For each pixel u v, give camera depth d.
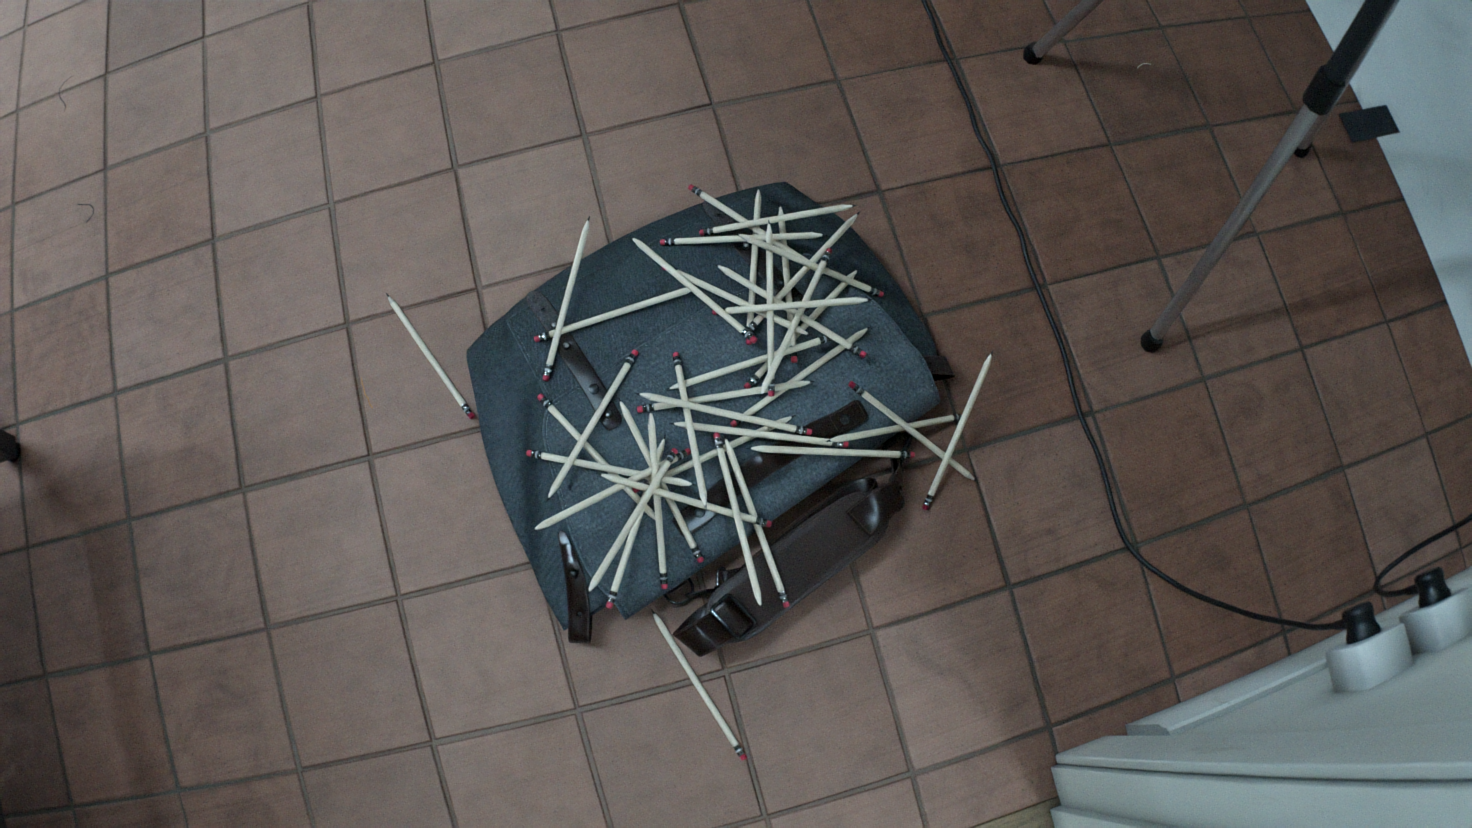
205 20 1.396
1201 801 0.780
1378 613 1.209
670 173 1.338
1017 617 1.205
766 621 1.162
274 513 1.209
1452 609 0.858
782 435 1.177
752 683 1.176
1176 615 1.206
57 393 1.239
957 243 1.323
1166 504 1.242
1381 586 1.221
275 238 1.303
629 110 1.360
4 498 1.198
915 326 1.253
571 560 1.155
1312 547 1.230
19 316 1.266
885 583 1.210
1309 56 1.434
